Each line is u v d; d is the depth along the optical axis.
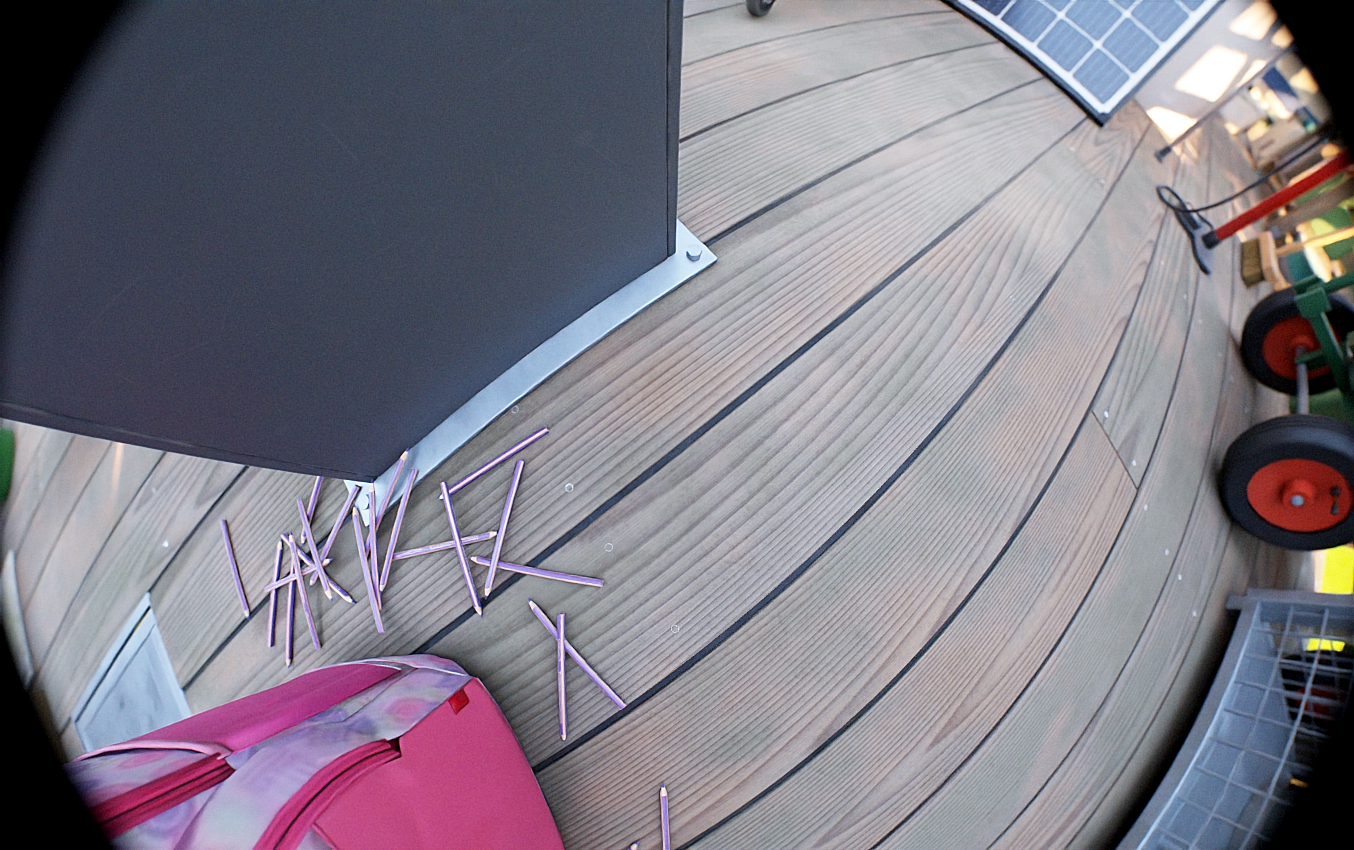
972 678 0.297
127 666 0.226
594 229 0.263
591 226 0.258
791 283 0.378
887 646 0.304
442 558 0.304
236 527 0.290
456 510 0.314
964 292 0.391
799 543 0.322
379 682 0.203
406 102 0.110
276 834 0.068
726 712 0.287
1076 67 0.514
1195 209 0.439
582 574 0.309
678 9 0.144
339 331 0.172
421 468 0.313
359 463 0.270
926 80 0.500
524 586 0.304
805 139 0.432
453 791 0.160
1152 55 0.383
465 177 0.160
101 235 0.050
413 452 0.315
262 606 0.278
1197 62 0.429
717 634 0.303
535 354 0.341
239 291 0.110
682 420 0.342
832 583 0.316
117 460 0.286
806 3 0.545
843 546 0.323
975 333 0.379
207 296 0.099
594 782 0.266
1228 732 0.215
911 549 0.324
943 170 0.439
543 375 0.336
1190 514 0.349
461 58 0.110
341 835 0.087
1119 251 0.445
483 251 0.209
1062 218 0.445
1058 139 0.509
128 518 0.271
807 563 0.322
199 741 0.081
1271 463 0.259
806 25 0.517
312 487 0.308
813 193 0.409
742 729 0.284
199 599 0.265
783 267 0.382
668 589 0.310
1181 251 0.480
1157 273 0.448
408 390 0.255
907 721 0.287
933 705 0.291
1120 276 0.430
